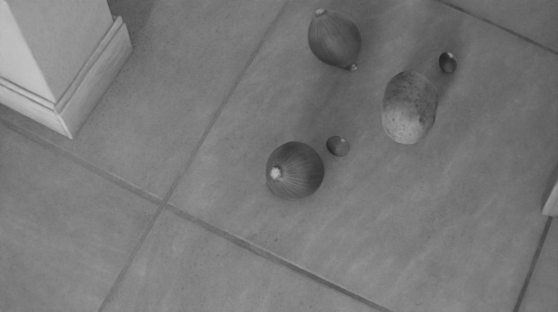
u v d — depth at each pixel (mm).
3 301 898
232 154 977
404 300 892
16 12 752
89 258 921
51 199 955
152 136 990
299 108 1003
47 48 844
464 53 1036
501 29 1053
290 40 1048
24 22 775
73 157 979
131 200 953
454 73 1022
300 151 899
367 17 1063
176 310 893
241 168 968
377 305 891
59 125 962
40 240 932
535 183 952
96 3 905
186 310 893
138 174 967
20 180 967
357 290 899
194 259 919
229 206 947
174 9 1075
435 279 902
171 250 924
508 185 952
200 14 1070
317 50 987
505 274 902
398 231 929
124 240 930
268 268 913
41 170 972
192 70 1031
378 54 1036
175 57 1040
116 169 971
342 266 912
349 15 1065
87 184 963
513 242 919
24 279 910
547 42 1044
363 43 1044
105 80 1003
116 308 894
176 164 972
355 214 940
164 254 922
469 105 1001
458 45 1042
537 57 1033
